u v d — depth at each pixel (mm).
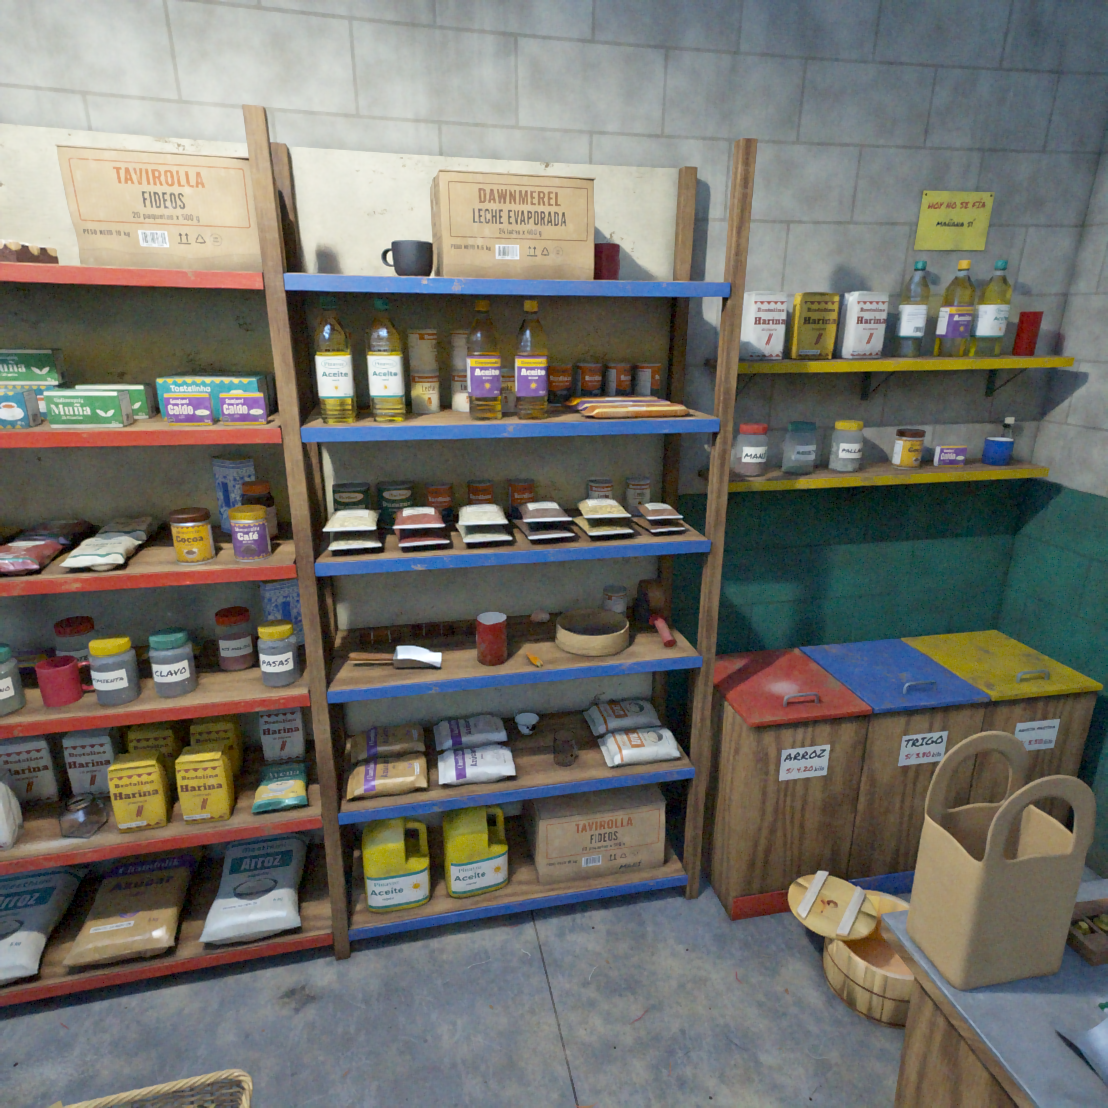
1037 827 1107
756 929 2260
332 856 2039
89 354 1901
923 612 2752
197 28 1779
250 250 1603
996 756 2327
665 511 2025
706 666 2119
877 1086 1825
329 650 2227
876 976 1936
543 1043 1910
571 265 1763
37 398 1706
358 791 2034
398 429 1730
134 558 1803
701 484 2404
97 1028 1960
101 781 2052
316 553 2131
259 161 1522
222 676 1963
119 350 1912
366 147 1920
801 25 2061
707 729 2186
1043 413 2595
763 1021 1976
